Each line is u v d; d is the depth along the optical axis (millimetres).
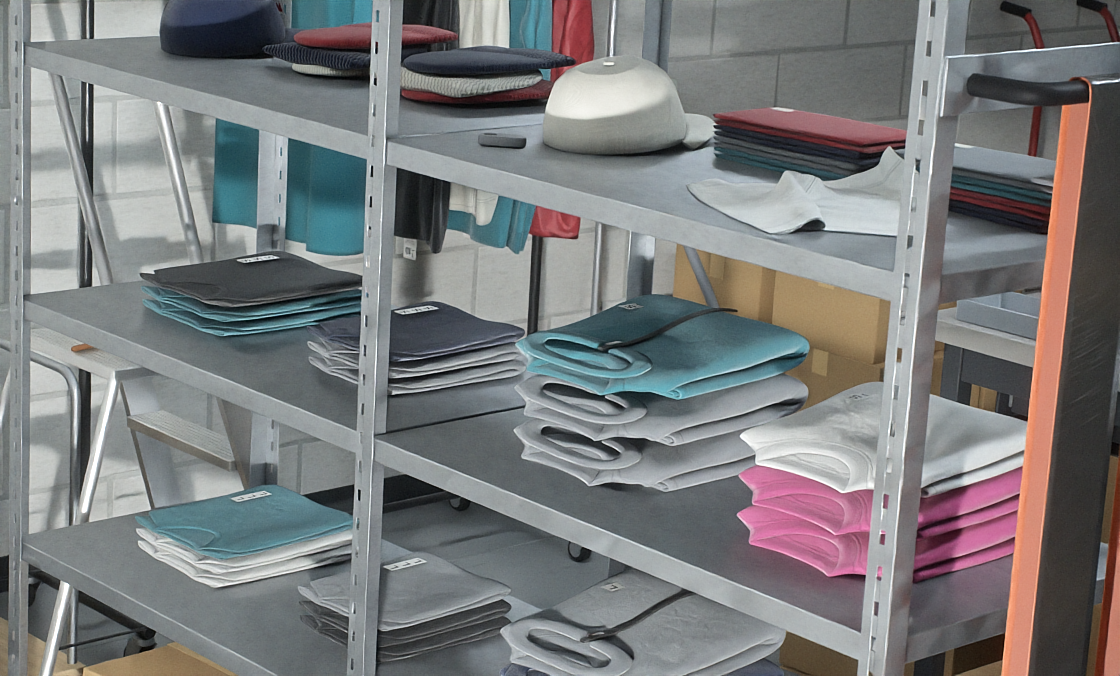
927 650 2735
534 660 3317
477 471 3194
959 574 2914
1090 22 7520
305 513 4070
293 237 5216
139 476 5564
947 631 2752
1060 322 2637
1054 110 7500
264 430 4355
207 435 4572
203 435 4568
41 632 5177
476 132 3309
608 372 3120
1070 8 7440
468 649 3684
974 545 2927
